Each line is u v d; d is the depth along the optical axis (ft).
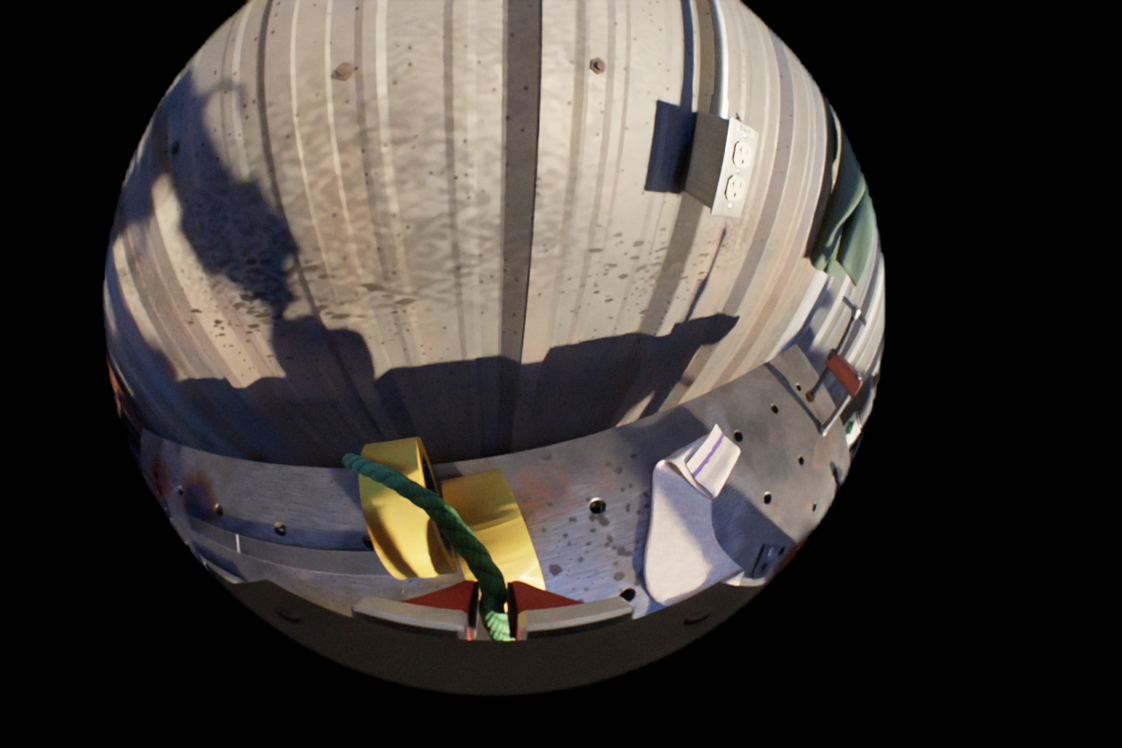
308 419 1.489
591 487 0.774
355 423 1.578
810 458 0.601
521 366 1.343
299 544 0.550
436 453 1.983
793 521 0.409
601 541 0.631
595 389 1.799
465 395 1.570
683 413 0.947
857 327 1.455
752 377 1.031
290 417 1.445
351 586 0.485
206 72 0.335
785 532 0.394
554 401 1.781
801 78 0.498
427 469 0.702
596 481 0.788
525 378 1.408
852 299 1.582
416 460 0.526
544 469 0.833
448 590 0.226
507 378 1.471
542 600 0.193
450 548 0.553
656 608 0.401
